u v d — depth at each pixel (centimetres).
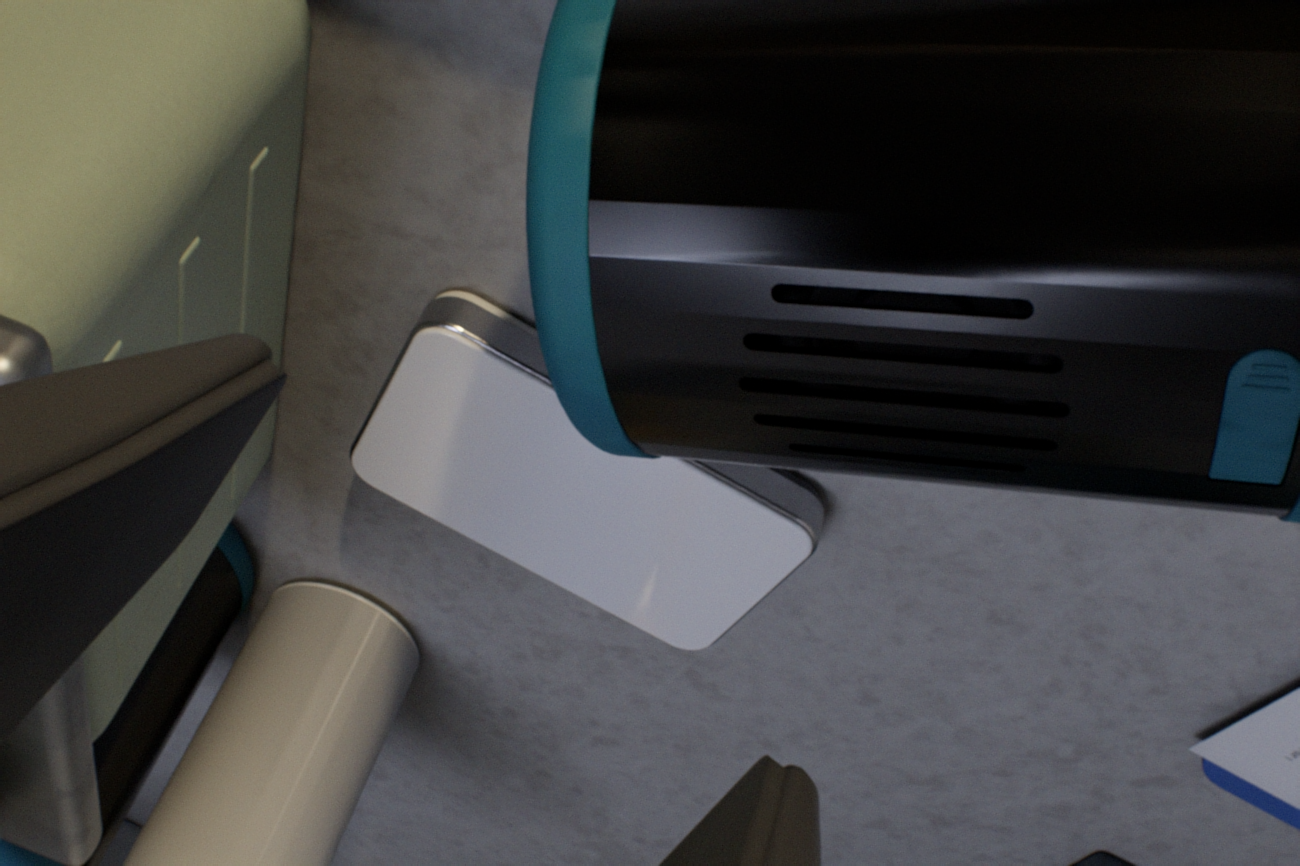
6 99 20.3
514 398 30.0
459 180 28.0
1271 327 15.9
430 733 44.8
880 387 17.8
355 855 53.4
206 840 34.3
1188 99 15.8
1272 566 29.6
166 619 29.9
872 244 16.9
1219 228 15.7
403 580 38.8
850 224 16.9
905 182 16.7
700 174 17.4
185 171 21.7
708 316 17.9
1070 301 16.4
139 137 20.9
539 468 31.5
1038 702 35.2
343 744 37.4
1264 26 15.9
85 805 26.8
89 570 5.7
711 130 17.3
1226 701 33.2
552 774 44.5
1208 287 15.9
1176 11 16.2
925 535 31.8
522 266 29.2
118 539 5.8
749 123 17.2
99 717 28.0
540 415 30.2
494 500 32.7
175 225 21.7
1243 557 29.7
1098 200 16.1
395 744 45.9
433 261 29.8
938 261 16.7
